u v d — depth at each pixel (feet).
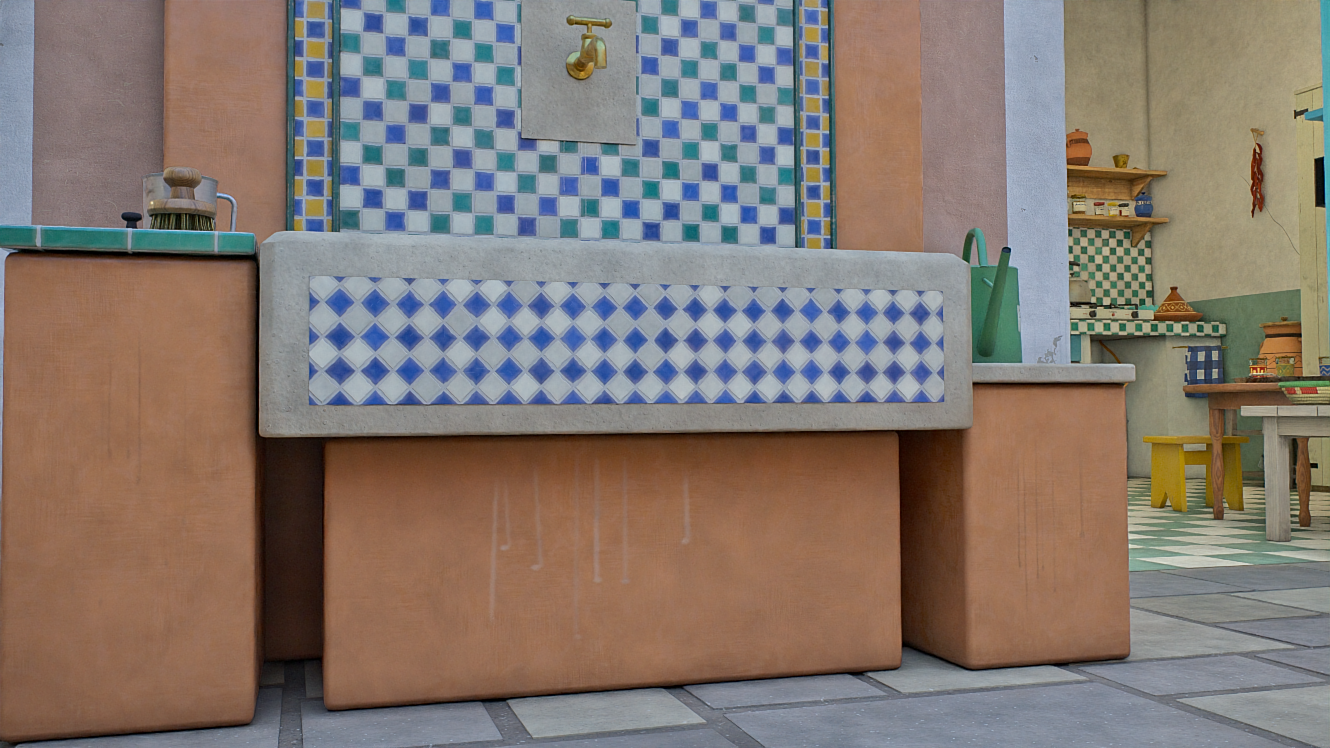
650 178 6.791
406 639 5.230
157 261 4.883
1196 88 22.492
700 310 5.342
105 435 4.802
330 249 4.908
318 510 6.247
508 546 5.370
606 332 5.217
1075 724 4.879
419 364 4.987
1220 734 4.717
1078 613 6.032
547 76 6.635
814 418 5.483
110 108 6.447
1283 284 20.465
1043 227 8.048
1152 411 21.827
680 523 5.600
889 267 5.618
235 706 4.901
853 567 5.838
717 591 5.638
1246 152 21.286
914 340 5.635
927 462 6.250
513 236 6.559
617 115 6.740
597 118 6.707
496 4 6.580
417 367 4.984
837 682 5.643
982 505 5.902
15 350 4.722
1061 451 6.039
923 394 5.638
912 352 5.630
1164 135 23.329
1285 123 20.437
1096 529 6.080
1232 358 21.588
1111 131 23.549
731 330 5.380
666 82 6.839
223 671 4.893
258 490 5.287
